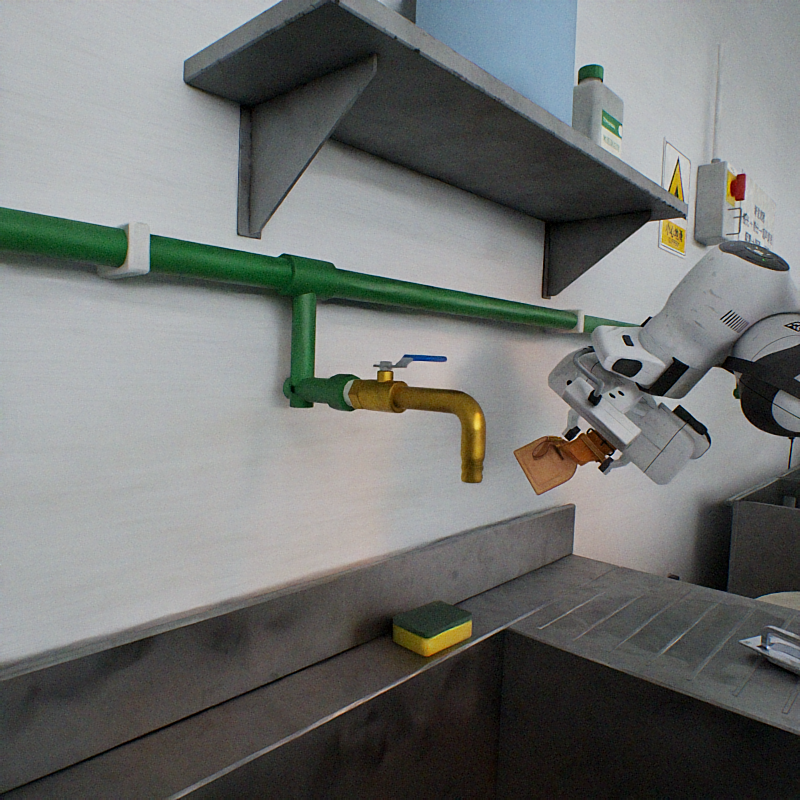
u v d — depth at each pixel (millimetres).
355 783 658
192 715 616
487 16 680
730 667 758
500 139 719
